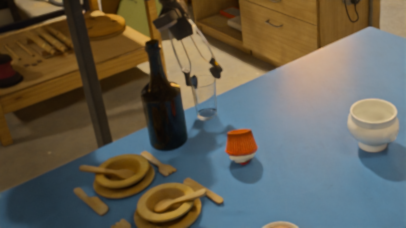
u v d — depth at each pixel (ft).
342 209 3.601
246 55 11.280
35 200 3.821
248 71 10.621
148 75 10.657
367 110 4.327
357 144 4.254
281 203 3.680
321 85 5.135
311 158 4.118
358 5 9.651
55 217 3.655
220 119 4.673
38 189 3.930
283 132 4.451
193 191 3.657
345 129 4.450
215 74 4.606
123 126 9.024
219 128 4.547
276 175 3.953
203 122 4.642
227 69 10.740
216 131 4.508
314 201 3.684
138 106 9.593
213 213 3.622
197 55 11.385
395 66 5.419
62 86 9.023
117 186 3.753
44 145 8.623
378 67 5.416
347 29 9.644
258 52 10.691
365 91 4.996
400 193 3.718
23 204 3.789
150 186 3.904
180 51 11.604
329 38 9.382
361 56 5.656
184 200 3.554
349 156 4.119
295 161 4.093
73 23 5.069
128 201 3.768
